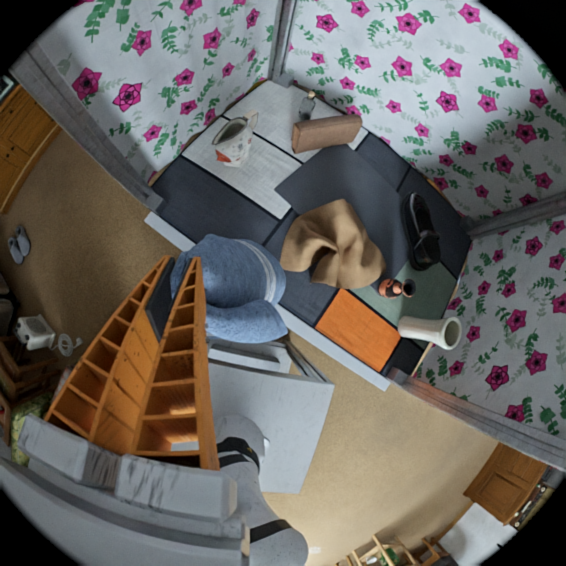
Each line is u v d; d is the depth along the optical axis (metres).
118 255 1.167
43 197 1.098
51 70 0.105
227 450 0.398
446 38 0.220
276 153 0.580
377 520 1.246
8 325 0.865
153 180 1.215
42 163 1.098
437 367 0.523
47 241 1.095
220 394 0.537
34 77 0.091
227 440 0.433
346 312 0.576
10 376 0.663
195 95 0.422
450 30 0.196
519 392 0.261
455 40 0.210
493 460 1.356
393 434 1.299
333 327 0.569
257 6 0.293
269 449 0.541
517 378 0.285
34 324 0.935
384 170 0.618
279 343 1.111
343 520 1.215
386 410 1.301
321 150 0.594
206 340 0.091
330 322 0.569
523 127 0.260
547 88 0.134
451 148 0.476
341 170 0.597
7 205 0.997
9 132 0.660
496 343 0.387
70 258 1.120
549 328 0.257
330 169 0.593
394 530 1.257
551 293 0.285
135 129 0.361
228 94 0.530
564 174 0.234
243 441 0.442
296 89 0.605
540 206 0.342
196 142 0.556
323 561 1.159
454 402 0.365
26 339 0.824
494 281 0.482
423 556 1.179
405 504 1.284
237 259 0.196
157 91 0.325
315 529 1.185
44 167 1.101
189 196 0.546
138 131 0.372
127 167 0.367
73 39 0.109
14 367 0.676
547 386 0.208
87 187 1.154
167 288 0.093
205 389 0.067
